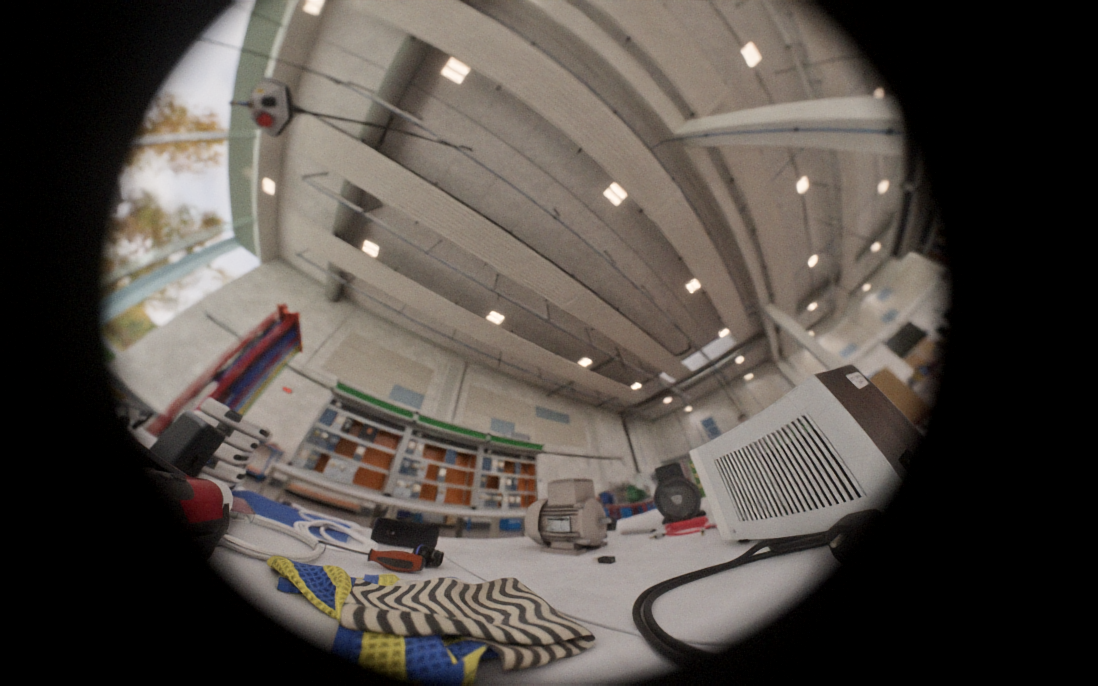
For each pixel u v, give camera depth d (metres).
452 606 0.073
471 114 3.923
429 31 2.232
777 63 2.233
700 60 2.304
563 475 7.368
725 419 10.742
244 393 0.802
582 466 8.238
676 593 0.078
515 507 2.071
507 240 4.981
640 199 4.284
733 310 6.381
